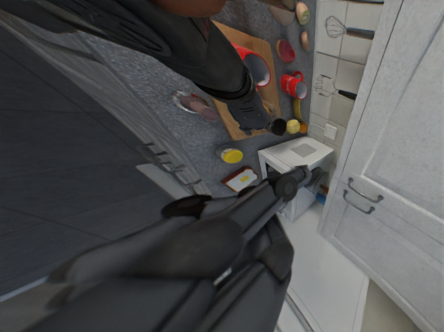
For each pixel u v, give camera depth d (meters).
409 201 0.401
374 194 0.453
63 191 0.924
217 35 0.146
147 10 0.091
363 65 0.569
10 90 0.750
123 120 0.770
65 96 0.799
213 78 0.145
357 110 0.360
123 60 0.321
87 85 0.624
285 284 0.052
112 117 0.880
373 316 1.085
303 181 0.073
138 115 0.536
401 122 0.315
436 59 0.249
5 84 0.742
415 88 0.278
